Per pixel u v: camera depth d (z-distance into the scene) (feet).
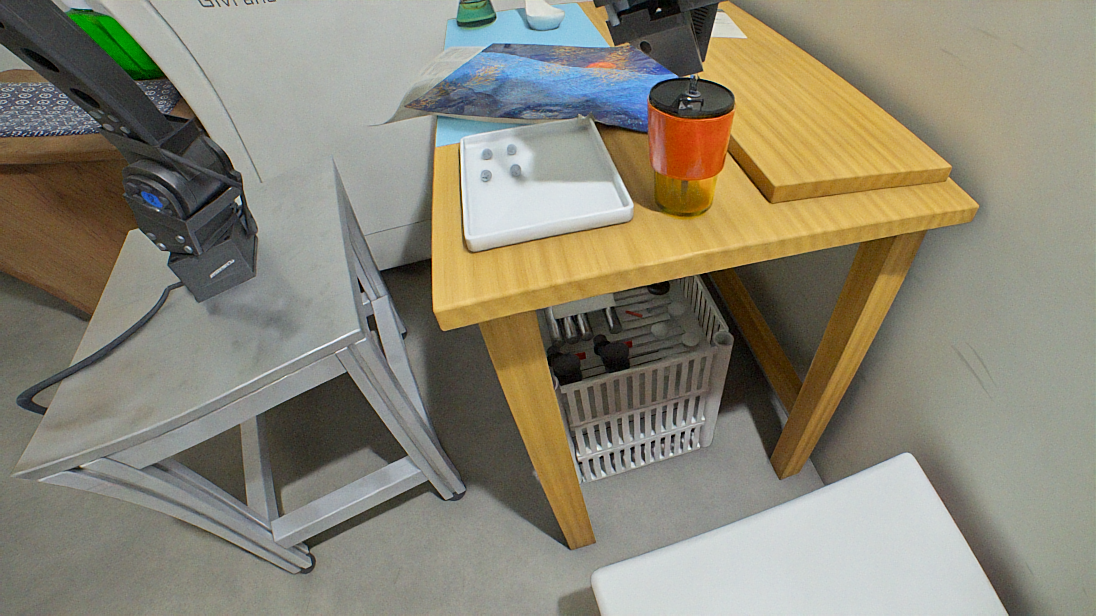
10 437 2.435
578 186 1.256
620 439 2.659
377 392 1.824
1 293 3.173
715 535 1.641
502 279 1.038
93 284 2.469
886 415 2.243
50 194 2.097
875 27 1.682
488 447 2.910
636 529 2.696
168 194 1.236
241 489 2.430
